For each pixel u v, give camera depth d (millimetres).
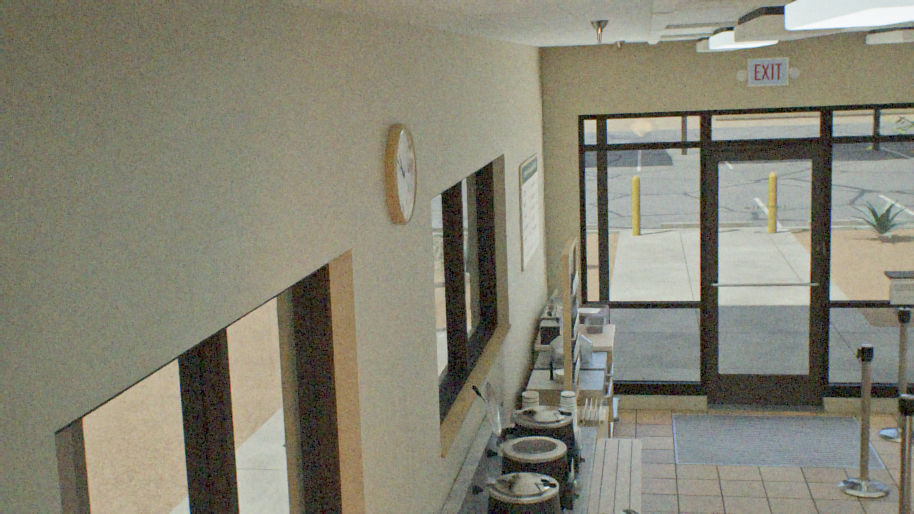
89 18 1742
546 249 9581
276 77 2622
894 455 8253
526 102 8094
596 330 8463
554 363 7795
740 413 9401
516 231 7402
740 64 9026
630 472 5725
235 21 2363
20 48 1549
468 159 5436
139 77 1913
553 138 9418
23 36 1557
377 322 3578
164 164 2008
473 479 4993
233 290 2337
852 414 9240
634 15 4204
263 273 2521
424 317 4331
